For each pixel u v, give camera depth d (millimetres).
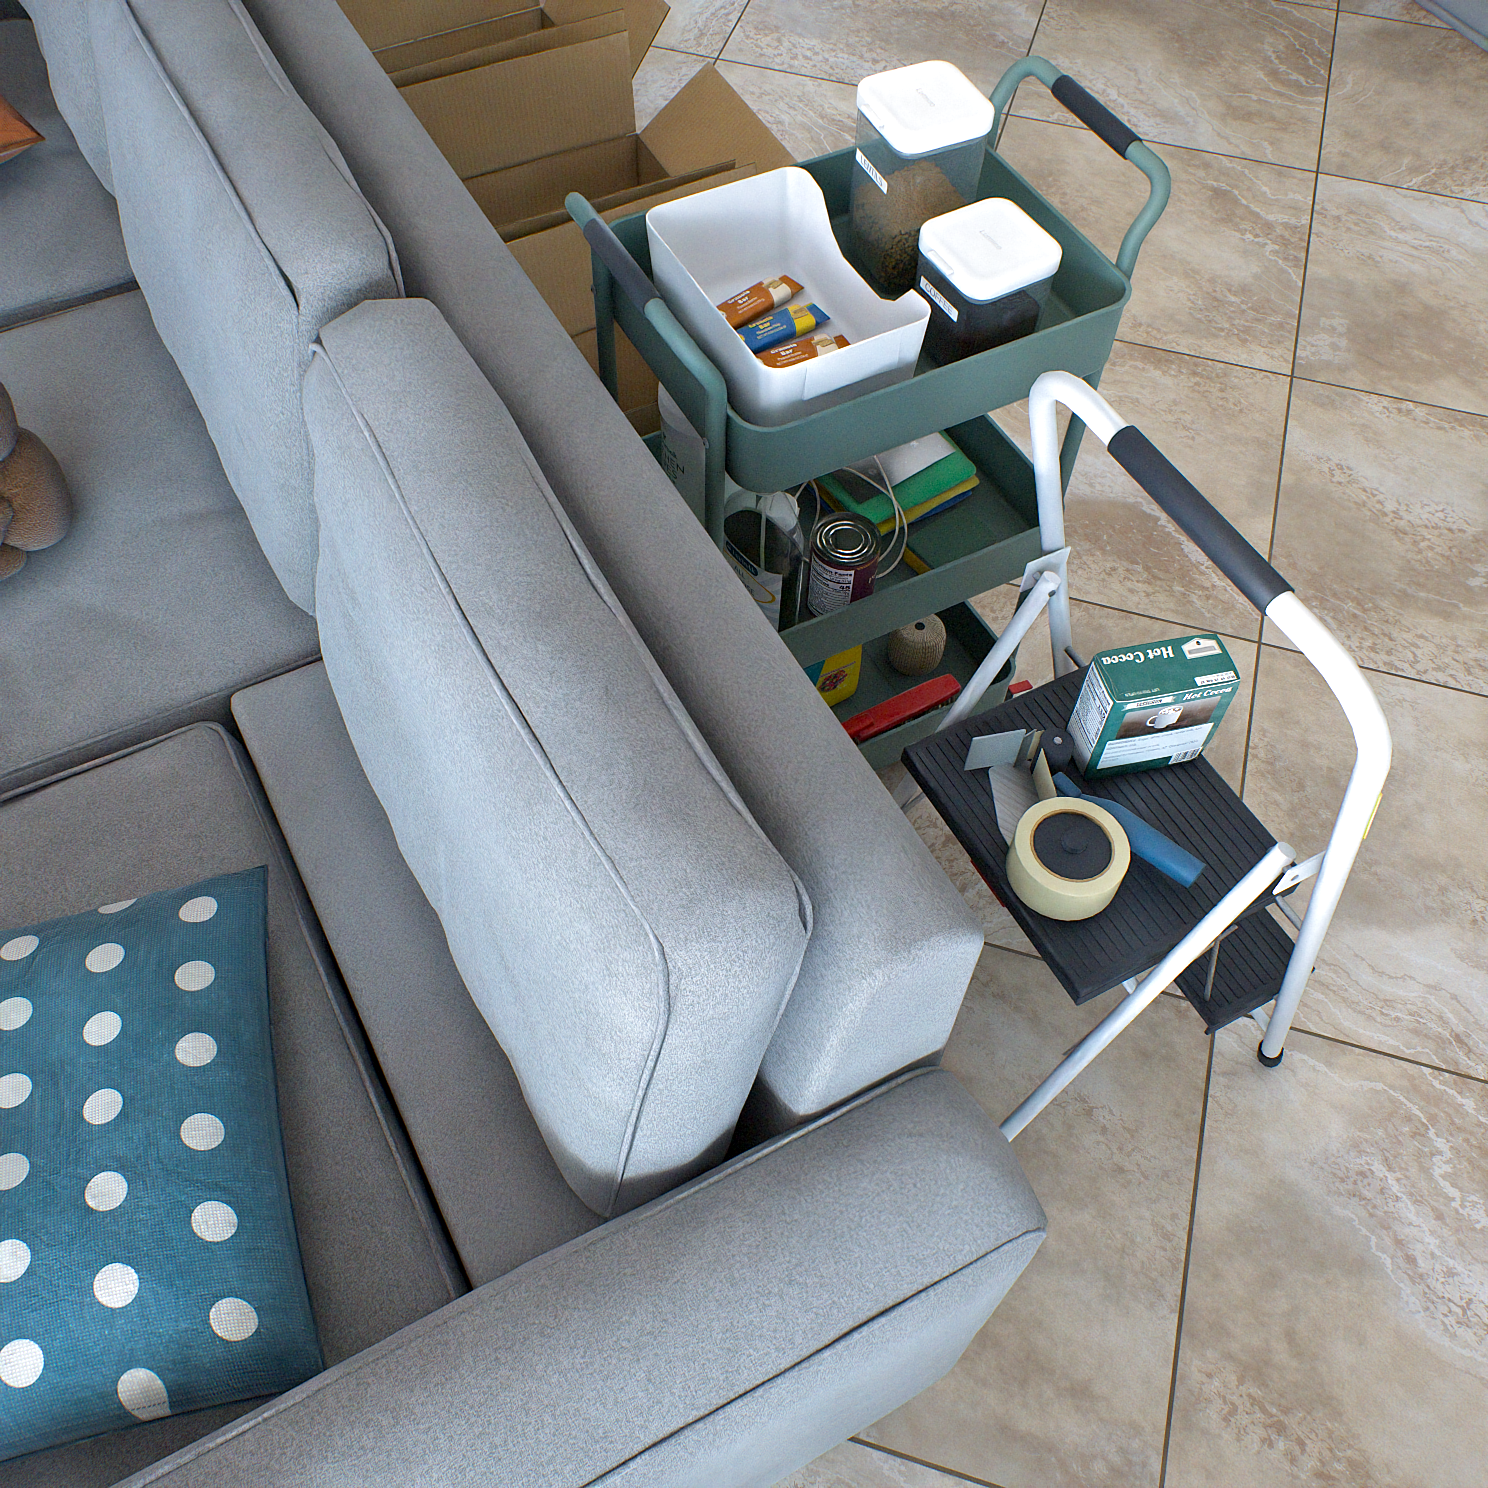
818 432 1297
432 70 2117
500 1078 1256
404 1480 938
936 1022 1072
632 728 965
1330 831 1950
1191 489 1037
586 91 2200
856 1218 1038
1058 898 1297
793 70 2956
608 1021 934
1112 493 2299
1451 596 2193
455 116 2133
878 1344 1021
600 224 1276
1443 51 3049
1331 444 2374
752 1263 1018
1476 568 2227
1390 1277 1620
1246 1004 1546
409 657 1075
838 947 967
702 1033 907
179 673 1510
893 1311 1013
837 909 972
